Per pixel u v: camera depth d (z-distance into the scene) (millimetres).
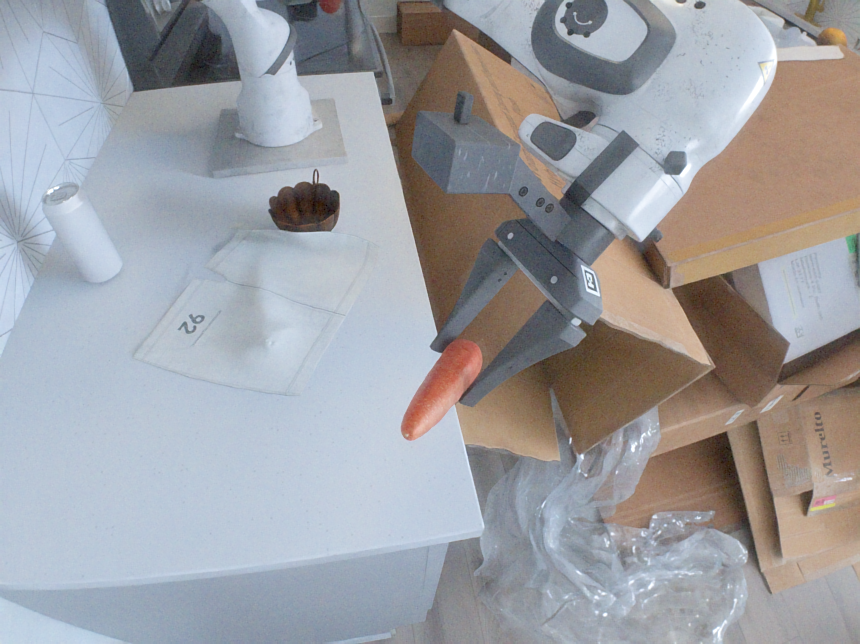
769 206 861
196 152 987
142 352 647
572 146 346
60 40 831
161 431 574
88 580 456
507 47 485
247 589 614
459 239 986
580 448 1031
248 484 537
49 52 793
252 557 486
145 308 702
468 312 448
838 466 1339
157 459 550
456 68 1291
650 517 1407
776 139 966
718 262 858
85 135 930
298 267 766
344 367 647
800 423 1369
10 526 481
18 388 600
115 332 670
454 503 533
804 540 1305
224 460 555
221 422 587
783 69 1120
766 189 890
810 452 1337
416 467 559
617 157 330
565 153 348
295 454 564
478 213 950
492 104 1070
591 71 334
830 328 1080
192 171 940
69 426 570
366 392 623
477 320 838
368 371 644
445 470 558
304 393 619
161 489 527
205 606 662
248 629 857
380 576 670
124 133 1040
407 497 536
